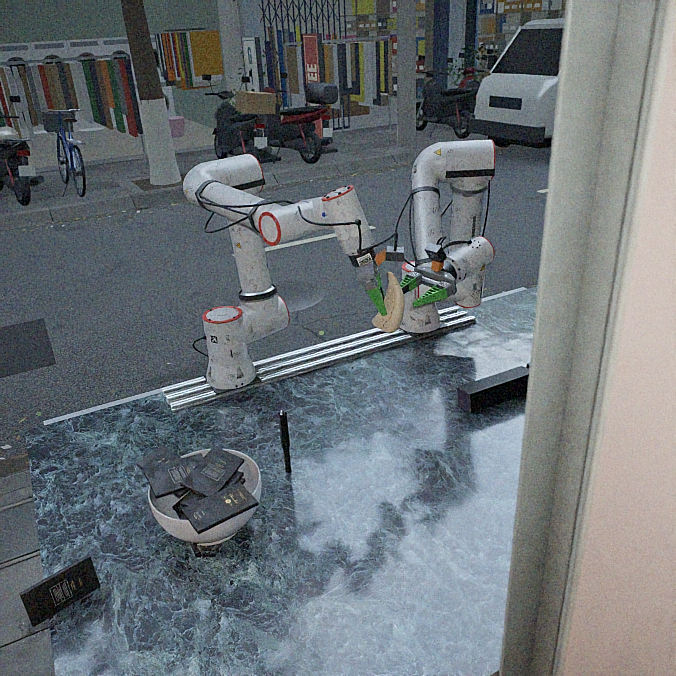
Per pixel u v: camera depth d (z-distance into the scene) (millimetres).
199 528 1210
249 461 1421
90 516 1439
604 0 476
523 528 697
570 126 507
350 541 1330
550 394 629
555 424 652
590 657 631
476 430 1663
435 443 1621
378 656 1086
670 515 497
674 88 407
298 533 1359
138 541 1361
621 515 544
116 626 1168
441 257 1577
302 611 1178
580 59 486
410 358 2032
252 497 1282
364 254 1463
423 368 1970
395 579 1234
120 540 1366
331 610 1176
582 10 469
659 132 424
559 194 530
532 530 708
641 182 444
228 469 1392
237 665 1085
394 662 1075
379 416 1744
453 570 1247
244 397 1869
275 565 1281
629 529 540
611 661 604
